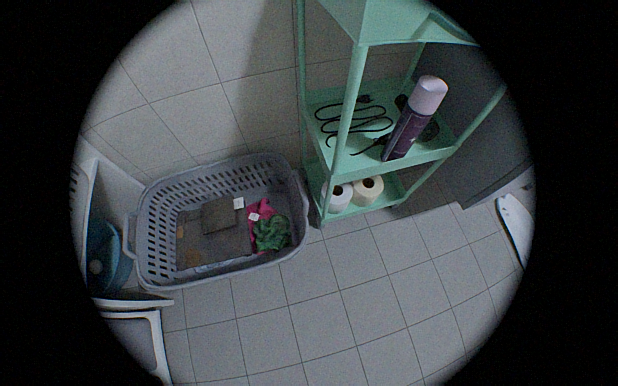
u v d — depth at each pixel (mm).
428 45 504
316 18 414
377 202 781
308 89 589
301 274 775
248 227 741
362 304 725
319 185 817
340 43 482
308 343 677
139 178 717
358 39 183
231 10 356
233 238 724
